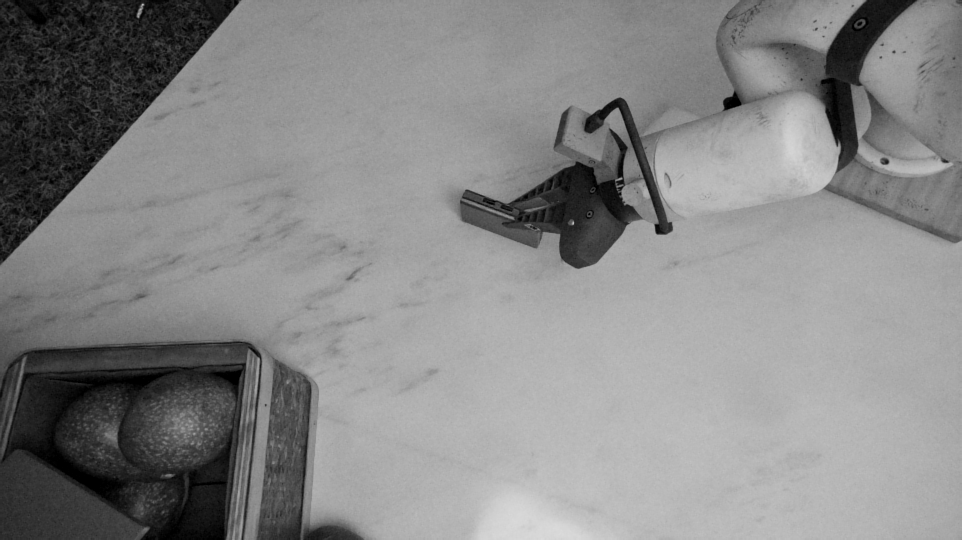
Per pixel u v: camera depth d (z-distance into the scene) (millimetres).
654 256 718
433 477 647
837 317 694
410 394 673
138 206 742
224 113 779
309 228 732
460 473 648
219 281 714
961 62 384
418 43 808
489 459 652
